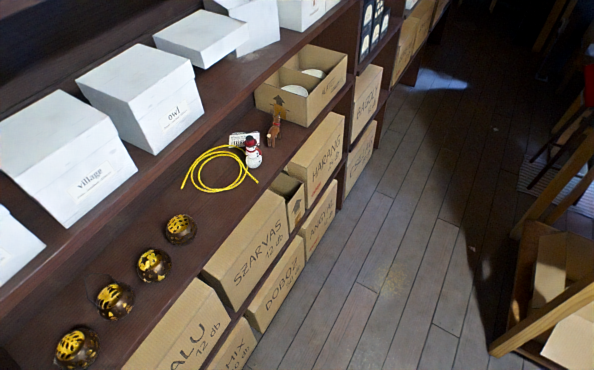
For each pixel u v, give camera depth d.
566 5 2.717
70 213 0.441
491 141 2.234
